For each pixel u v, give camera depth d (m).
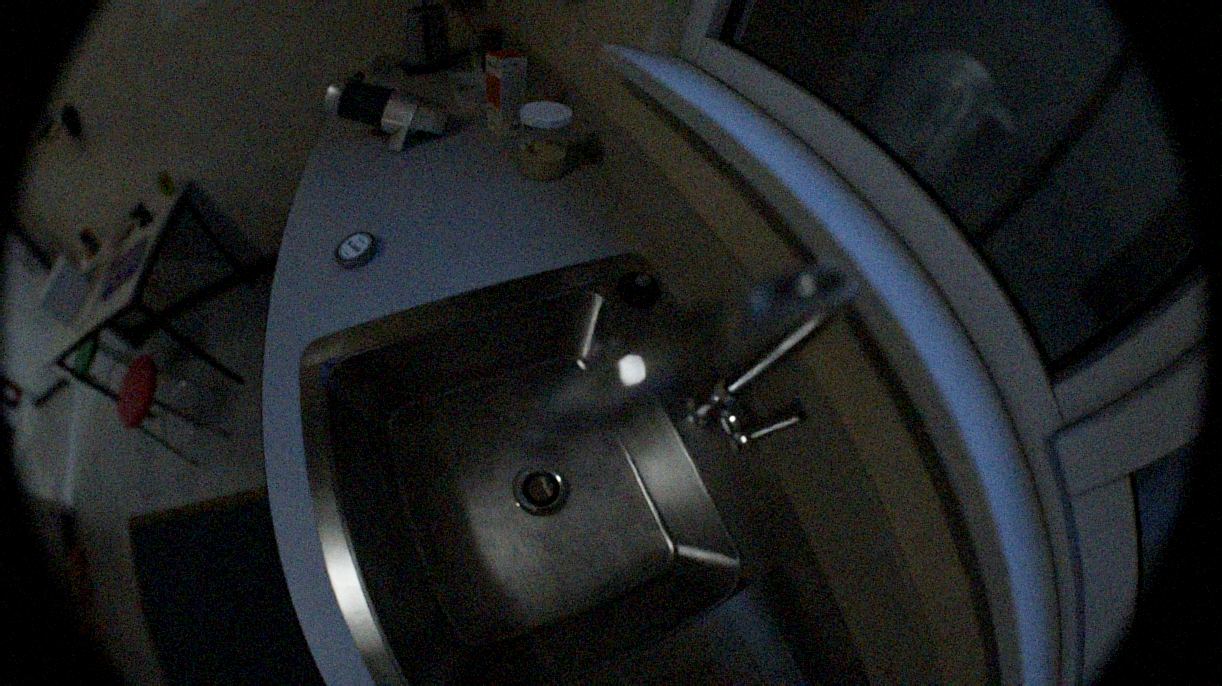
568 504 0.448
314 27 0.611
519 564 0.392
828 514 0.323
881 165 0.235
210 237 0.884
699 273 0.450
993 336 0.174
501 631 0.336
